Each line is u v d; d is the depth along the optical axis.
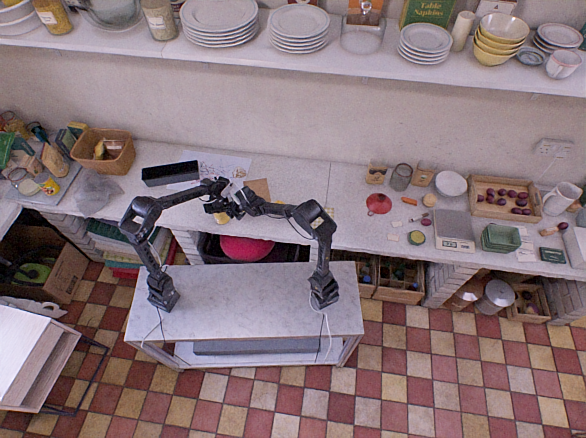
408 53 1.142
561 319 2.191
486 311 2.301
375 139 1.847
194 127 1.966
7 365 1.556
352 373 2.142
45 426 1.985
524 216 1.770
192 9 1.215
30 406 1.715
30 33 1.261
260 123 1.869
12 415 2.013
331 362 2.045
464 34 1.156
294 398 2.068
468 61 1.179
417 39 1.163
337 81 1.586
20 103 2.003
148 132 2.055
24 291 2.173
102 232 2.156
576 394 2.083
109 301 2.382
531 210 1.846
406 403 2.059
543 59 1.153
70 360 2.176
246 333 1.475
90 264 2.526
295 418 2.013
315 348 1.980
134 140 2.117
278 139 1.951
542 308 2.344
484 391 2.094
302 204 1.162
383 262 2.533
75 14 1.331
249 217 1.824
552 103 1.522
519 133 1.681
